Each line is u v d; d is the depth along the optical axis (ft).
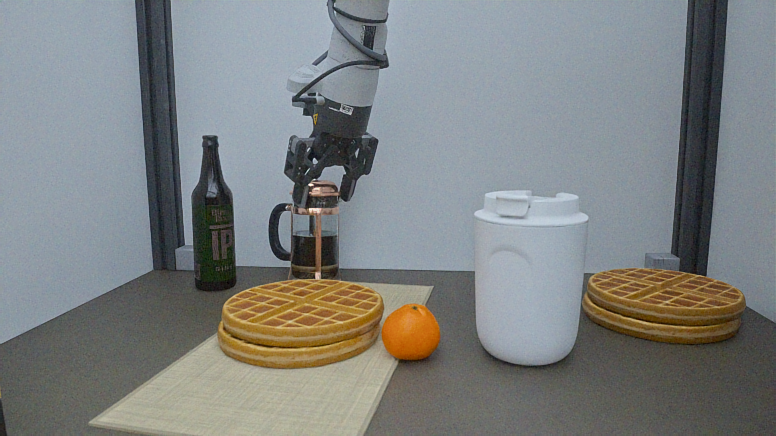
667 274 2.303
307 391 1.538
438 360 1.763
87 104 2.358
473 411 1.439
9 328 1.928
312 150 2.428
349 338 1.751
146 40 2.735
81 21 2.302
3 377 1.629
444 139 2.777
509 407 1.457
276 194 2.919
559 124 2.703
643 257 2.761
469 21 2.672
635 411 1.423
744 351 1.791
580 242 1.630
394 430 1.350
